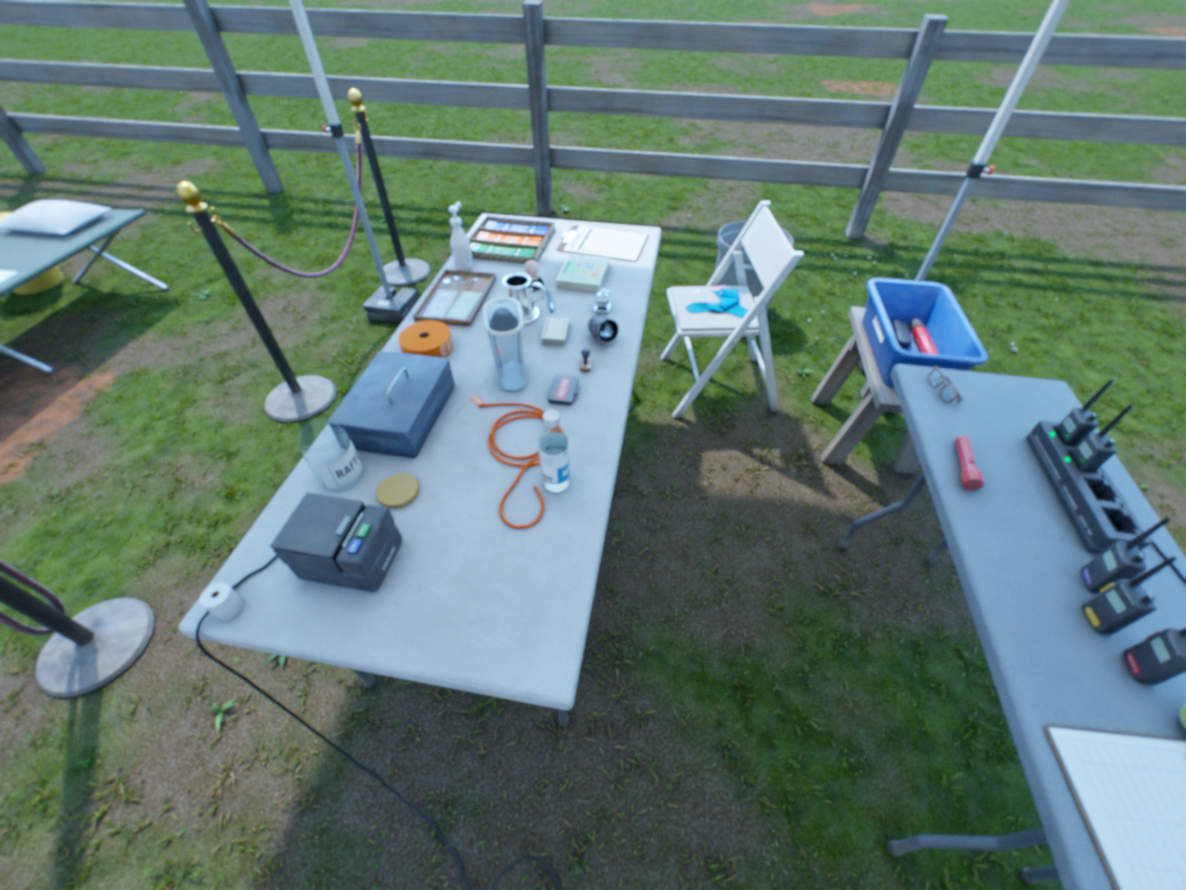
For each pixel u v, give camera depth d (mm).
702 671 1638
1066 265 3391
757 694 1592
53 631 1552
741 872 1305
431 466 1246
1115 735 849
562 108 3464
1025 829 1365
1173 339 2840
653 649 1685
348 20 3317
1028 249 3540
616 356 1538
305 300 3095
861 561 1905
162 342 2810
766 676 1628
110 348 2773
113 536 1974
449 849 1335
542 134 3507
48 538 1968
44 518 2030
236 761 1469
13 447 2285
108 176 4402
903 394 1442
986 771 1454
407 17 3251
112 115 5534
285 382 2404
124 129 4107
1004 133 3146
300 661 1658
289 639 960
